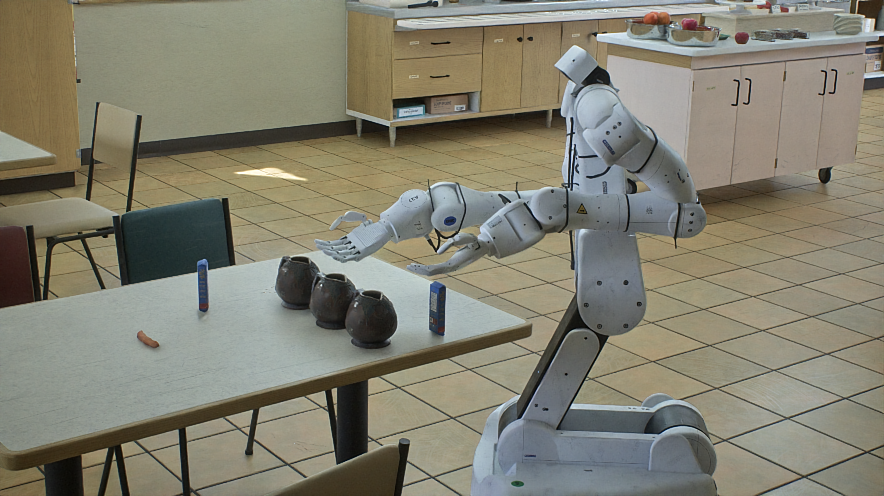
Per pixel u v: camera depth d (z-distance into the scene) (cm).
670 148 267.5
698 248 619.3
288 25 822.6
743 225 663.4
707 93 660.0
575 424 315.8
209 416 235.7
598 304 289.5
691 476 295.0
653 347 485.3
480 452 317.6
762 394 443.0
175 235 348.5
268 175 747.1
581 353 296.6
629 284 287.8
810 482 378.3
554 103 900.7
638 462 299.7
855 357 480.2
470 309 291.6
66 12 675.2
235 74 808.2
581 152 282.7
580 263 287.3
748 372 462.7
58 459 218.5
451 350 269.8
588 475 294.2
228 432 402.2
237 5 797.6
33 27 666.6
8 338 266.4
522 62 874.0
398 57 811.2
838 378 459.2
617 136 260.5
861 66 733.4
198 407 234.6
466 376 452.4
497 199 299.3
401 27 798.3
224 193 702.5
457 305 294.2
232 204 679.6
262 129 829.5
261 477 372.7
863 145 878.6
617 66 692.9
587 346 296.0
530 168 782.6
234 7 796.6
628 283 287.8
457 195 299.3
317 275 281.4
